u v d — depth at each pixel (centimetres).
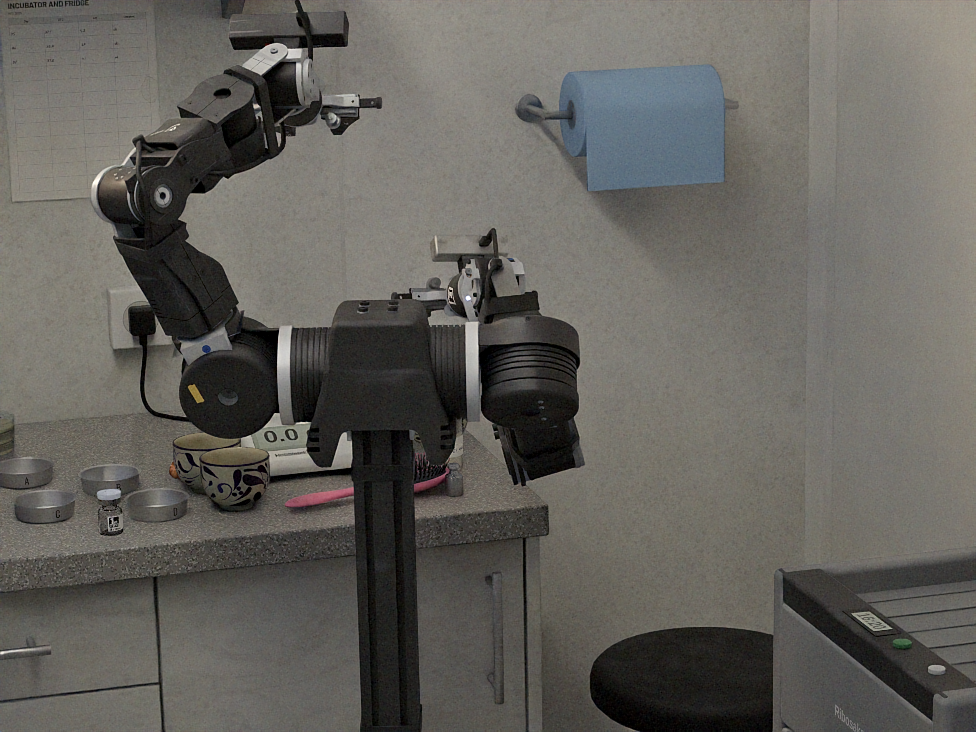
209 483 295.3
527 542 302.2
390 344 247.7
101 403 348.2
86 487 305.3
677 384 372.1
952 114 329.5
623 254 365.0
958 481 337.0
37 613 287.1
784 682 259.0
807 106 368.0
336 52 346.6
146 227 240.6
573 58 356.2
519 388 247.8
